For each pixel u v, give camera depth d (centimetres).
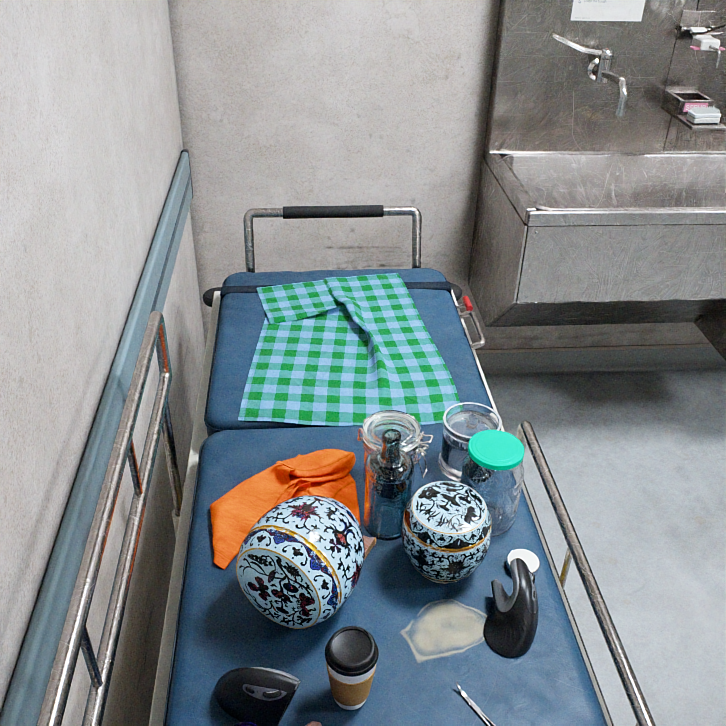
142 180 173.5
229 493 128.7
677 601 210.1
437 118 241.1
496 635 106.9
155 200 189.1
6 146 91.4
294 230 258.8
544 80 229.1
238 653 105.3
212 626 108.9
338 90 233.9
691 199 252.3
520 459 116.3
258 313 180.5
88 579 82.7
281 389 155.8
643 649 197.3
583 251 209.7
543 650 106.6
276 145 242.0
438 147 246.5
